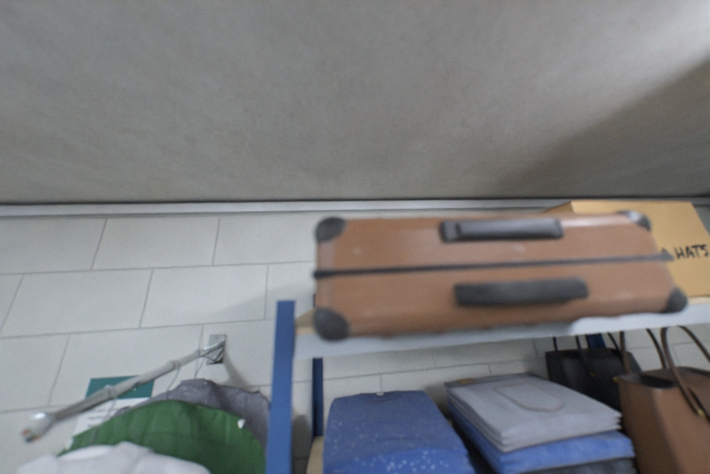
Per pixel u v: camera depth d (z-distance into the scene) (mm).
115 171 604
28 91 365
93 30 288
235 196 799
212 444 475
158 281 741
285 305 342
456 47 333
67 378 640
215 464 464
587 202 502
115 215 794
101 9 268
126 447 347
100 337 678
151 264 755
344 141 533
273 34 304
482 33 317
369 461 371
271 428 294
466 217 284
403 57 344
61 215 771
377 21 295
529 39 328
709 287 476
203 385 584
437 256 254
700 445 406
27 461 579
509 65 366
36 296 694
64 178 624
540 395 515
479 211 946
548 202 973
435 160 637
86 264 736
